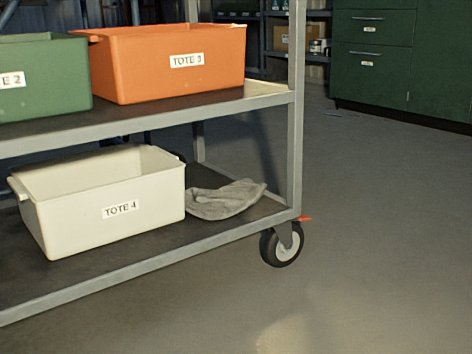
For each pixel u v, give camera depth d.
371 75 2.851
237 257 1.409
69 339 1.090
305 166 2.137
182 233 1.140
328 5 3.821
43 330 1.123
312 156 2.266
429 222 1.582
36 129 0.858
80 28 6.661
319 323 1.115
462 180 1.920
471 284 1.242
